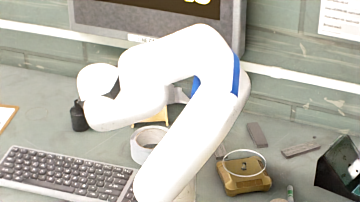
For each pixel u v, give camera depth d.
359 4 1.672
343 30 1.729
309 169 1.798
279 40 1.805
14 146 1.812
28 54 2.096
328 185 1.727
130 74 1.260
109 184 1.704
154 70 1.241
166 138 1.216
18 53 2.106
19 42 2.078
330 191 1.733
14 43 2.087
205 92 1.190
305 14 1.736
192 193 1.440
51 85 2.062
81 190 1.689
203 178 1.763
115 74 1.328
